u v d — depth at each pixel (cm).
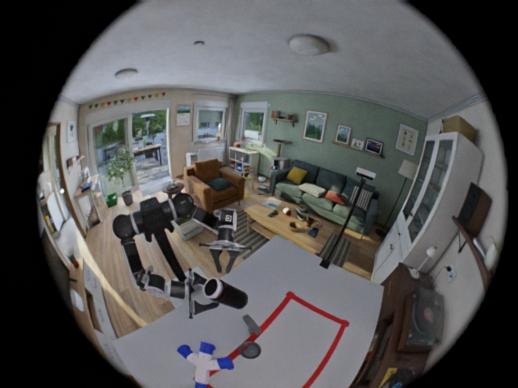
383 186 243.1
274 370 26.8
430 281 55.2
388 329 43.2
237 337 39.9
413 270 68.9
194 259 155.5
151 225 45.2
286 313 53.7
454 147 41.1
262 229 205.8
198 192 209.4
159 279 28.3
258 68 174.3
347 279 72.2
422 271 72.7
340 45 75.1
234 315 49.7
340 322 47.6
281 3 33.3
